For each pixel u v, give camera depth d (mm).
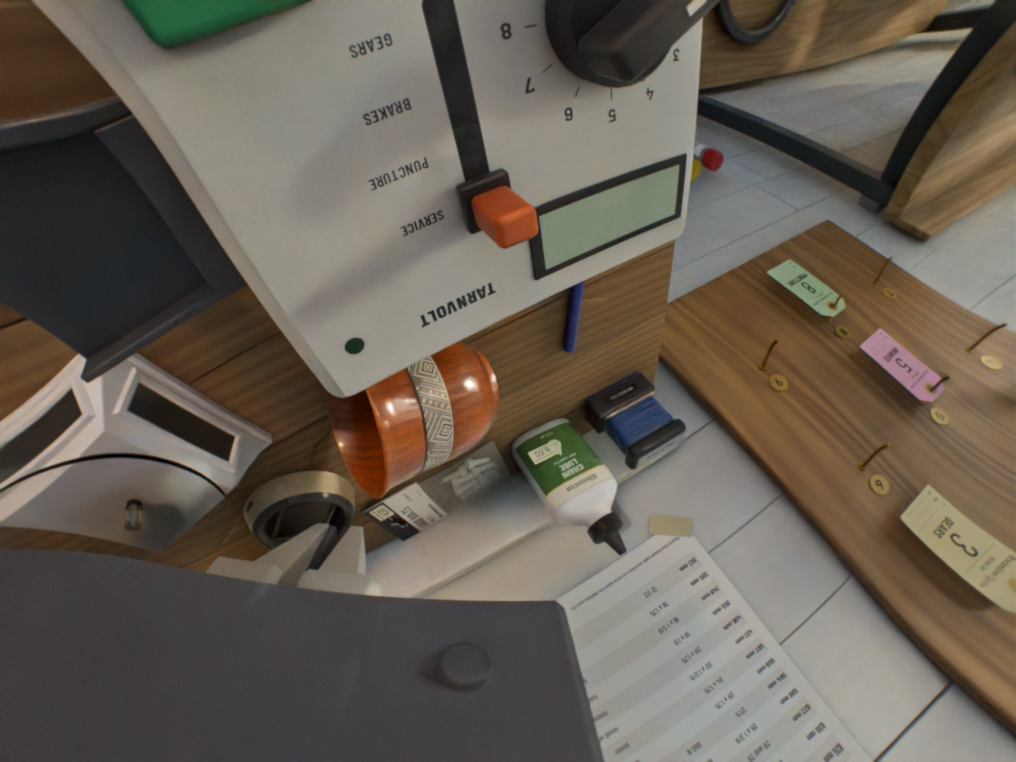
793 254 556
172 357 175
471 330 141
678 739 272
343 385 130
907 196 541
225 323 180
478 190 103
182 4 51
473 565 376
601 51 76
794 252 558
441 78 83
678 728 277
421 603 53
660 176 132
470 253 120
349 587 68
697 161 666
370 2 65
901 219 568
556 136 107
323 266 101
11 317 127
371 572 378
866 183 609
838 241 563
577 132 108
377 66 75
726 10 804
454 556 379
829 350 449
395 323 124
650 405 378
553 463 353
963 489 322
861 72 1120
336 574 71
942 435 358
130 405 156
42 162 87
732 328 490
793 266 509
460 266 122
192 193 75
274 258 93
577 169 117
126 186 99
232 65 62
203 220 105
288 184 83
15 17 91
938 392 365
